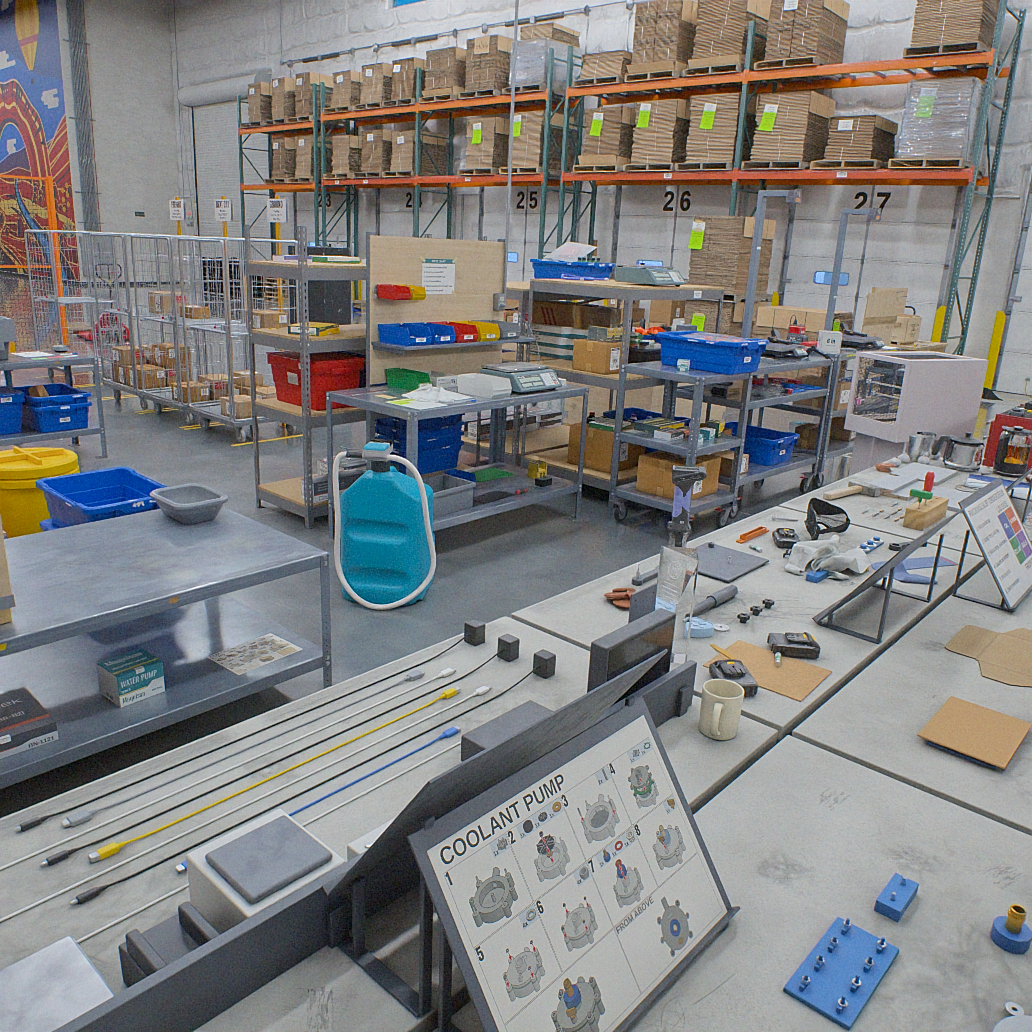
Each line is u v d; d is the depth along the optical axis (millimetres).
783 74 12975
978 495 2498
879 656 2055
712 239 12937
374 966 1095
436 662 1919
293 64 23057
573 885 1047
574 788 1103
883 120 12525
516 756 1104
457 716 1699
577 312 6742
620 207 17110
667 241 16555
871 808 1474
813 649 2009
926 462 4049
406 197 21164
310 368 5192
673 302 15552
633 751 1197
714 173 14063
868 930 1199
